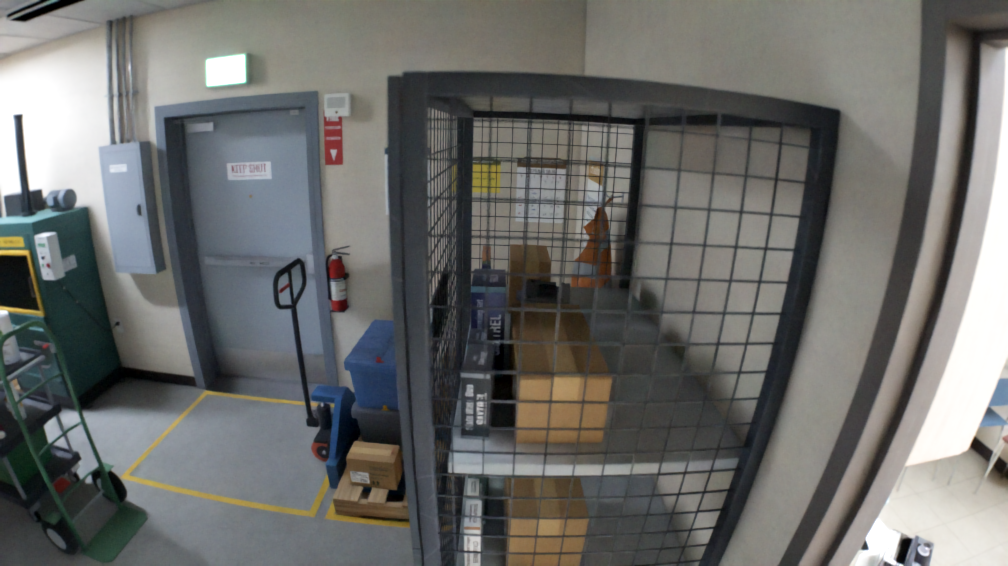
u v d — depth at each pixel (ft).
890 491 1.641
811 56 1.917
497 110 4.576
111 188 8.846
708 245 1.978
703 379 3.252
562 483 3.261
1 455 4.963
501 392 3.162
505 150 8.955
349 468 7.496
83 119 8.703
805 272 1.967
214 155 9.677
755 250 2.589
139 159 8.649
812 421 1.928
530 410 2.547
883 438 1.538
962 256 1.244
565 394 2.514
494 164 9.039
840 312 1.792
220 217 10.135
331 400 8.329
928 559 2.484
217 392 10.721
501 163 9.036
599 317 4.489
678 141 3.852
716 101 1.749
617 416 2.889
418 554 2.578
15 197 8.299
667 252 4.148
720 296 3.052
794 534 1.864
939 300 1.318
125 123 8.575
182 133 9.404
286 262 10.239
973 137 1.119
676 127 3.887
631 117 4.542
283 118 9.428
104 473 6.232
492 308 2.089
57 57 8.181
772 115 1.754
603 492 3.916
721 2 2.828
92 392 9.535
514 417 2.646
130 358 10.690
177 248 9.656
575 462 2.364
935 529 5.987
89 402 9.393
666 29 3.989
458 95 1.788
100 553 5.500
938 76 1.123
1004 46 0.943
